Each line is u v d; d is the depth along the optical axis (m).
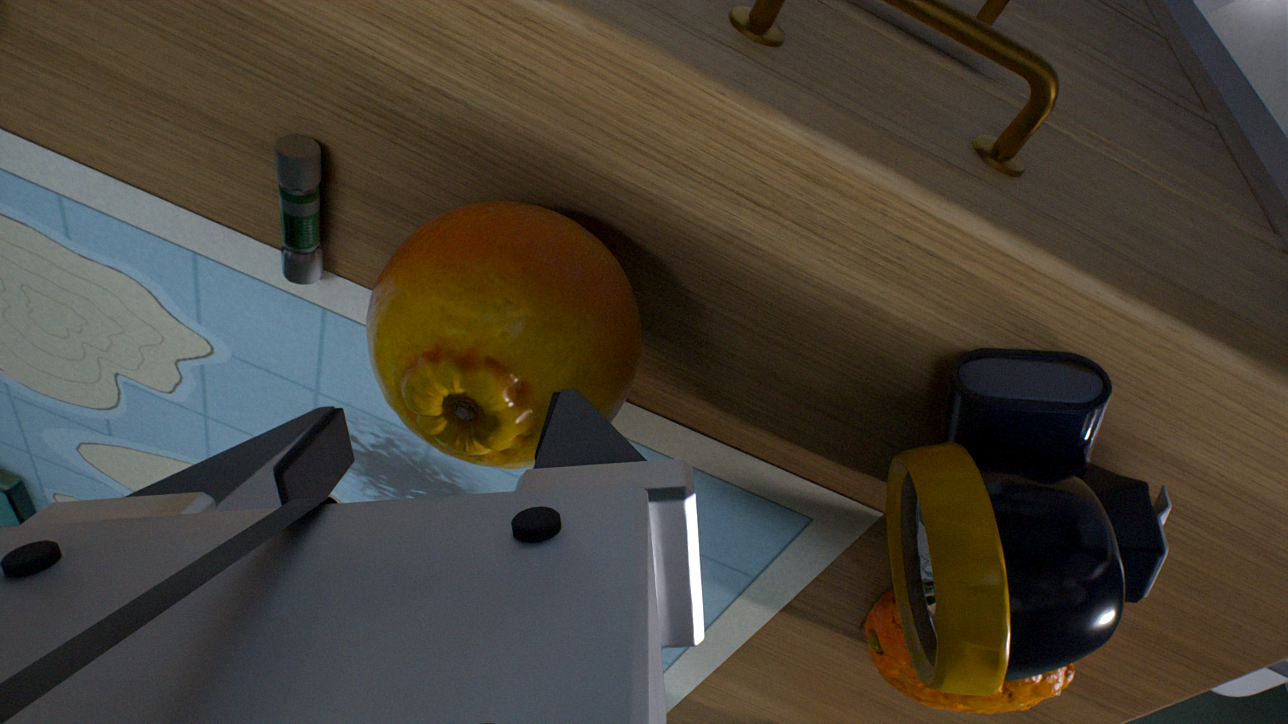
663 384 0.294
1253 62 0.952
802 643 0.391
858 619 0.367
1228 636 0.316
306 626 0.086
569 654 0.079
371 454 0.363
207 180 0.278
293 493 0.155
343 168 0.261
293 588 0.093
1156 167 0.362
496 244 0.211
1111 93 0.405
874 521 0.317
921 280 0.240
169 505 0.126
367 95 0.240
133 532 0.108
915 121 0.290
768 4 0.277
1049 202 0.291
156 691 0.078
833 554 0.337
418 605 0.088
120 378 0.370
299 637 0.084
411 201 0.264
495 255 0.209
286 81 0.244
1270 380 0.237
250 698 0.076
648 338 0.280
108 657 0.083
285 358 0.333
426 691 0.075
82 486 0.451
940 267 0.235
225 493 0.137
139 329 0.342
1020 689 0.323
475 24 0.218
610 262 0.229
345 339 0.316
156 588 0.081
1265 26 0.925
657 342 0.281
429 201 0.262
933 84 0.320
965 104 0.319
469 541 0.099
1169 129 0.404
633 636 0.081
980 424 0.238
